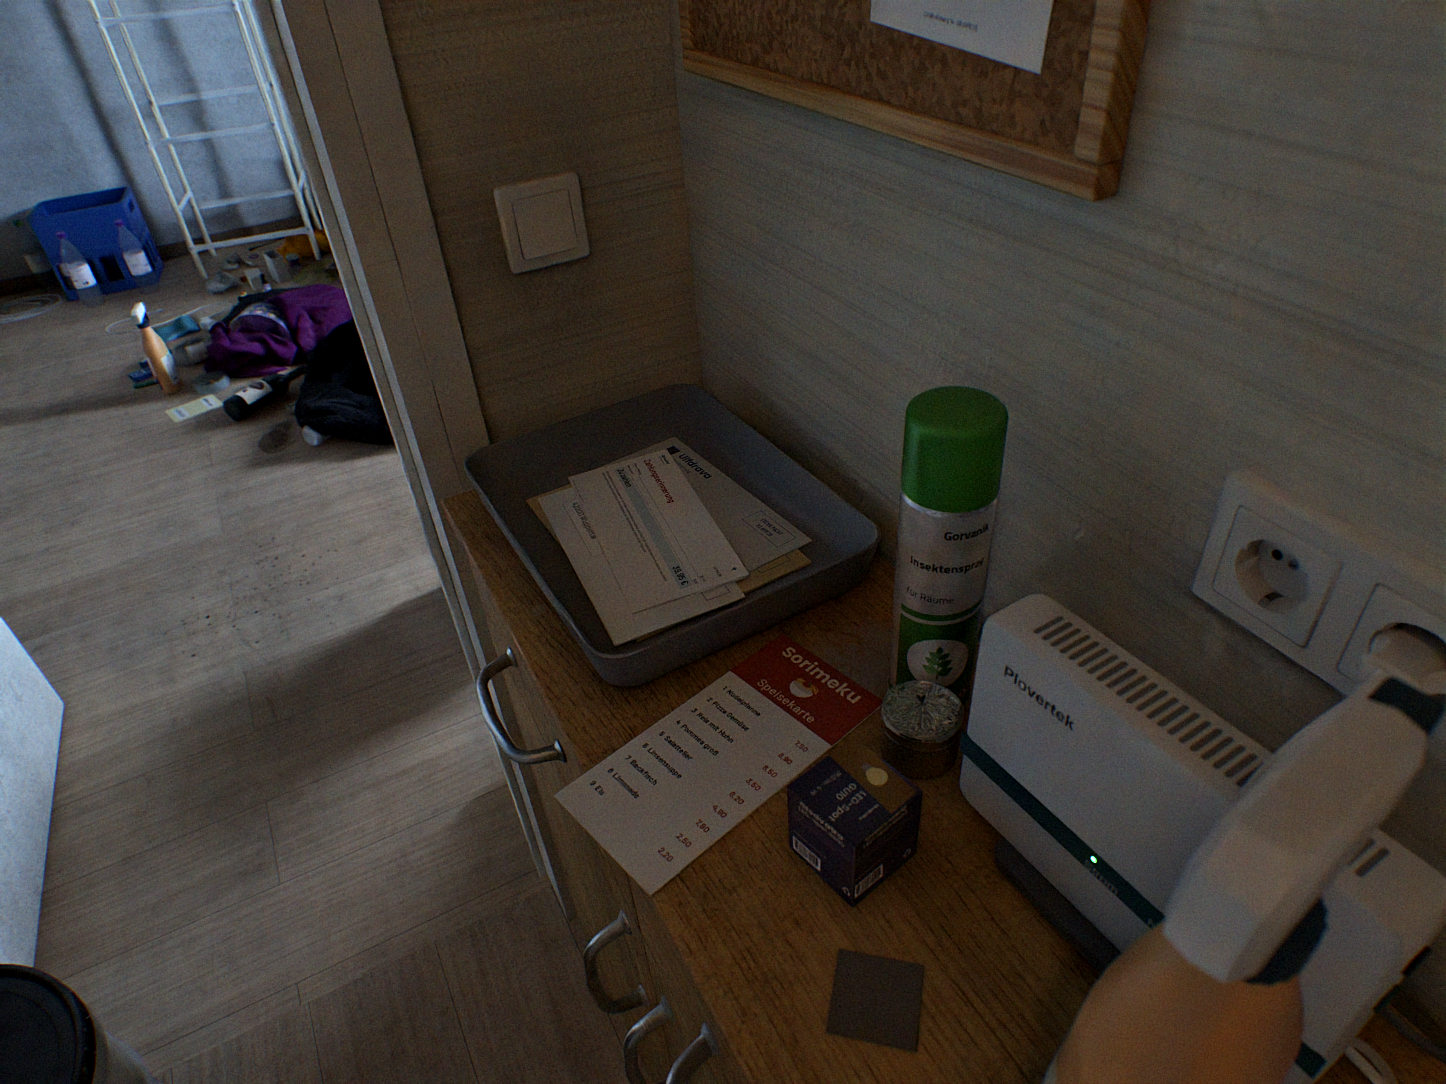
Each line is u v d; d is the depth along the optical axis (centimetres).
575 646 70.4
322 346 278.2
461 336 86.4
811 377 81.2
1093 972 48.0
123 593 217.1
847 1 57.6
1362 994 35.0
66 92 364.6
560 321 91.9
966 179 55.7
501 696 112.3
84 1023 94.5
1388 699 25.1
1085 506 56.2
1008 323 56.8
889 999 47.5
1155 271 46.0
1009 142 49.2
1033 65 46.5
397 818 160.7
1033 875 51.6
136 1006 136.3
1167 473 49.7
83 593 218.2
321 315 323.1
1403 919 32.9
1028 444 58.9
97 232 365.8
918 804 51.4
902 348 67.6
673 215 91.8
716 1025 47.8
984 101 50.4
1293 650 45.3
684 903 52.8
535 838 143.8
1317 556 42.2
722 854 55.2
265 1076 127.2
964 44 50.1
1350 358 38.8
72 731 182.3
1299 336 40.5
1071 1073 30.4
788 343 82.9
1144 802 41.8
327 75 70.3
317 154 80.7
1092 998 30.5
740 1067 45.7
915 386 67.8
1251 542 45.7
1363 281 37.2
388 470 253.1
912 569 55.6
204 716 183.3
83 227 363.0
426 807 162.2
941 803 57.0
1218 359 44.5
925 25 52.2
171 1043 131.6
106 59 365.3
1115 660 43.9
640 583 74.0
